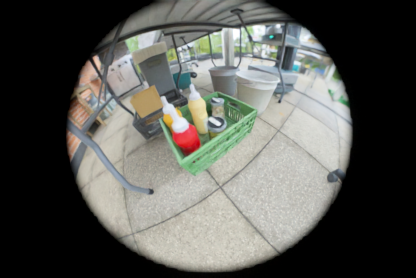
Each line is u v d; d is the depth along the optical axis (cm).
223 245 17.2
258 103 49.3
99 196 26.9
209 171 38.0
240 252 14.4
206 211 26.7
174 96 75.1
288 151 37.4
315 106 60.0
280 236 14.8
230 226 21.9
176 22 36.0
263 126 51.3
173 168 40.5
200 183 34.7
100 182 33.6
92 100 78.4
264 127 50.6
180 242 18.4
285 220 18.3
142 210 26.3
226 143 37.3
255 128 51.1
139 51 39.7
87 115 76.1
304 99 70.0
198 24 41.8
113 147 55.5
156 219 24.2
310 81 126.6
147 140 55.6
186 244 17.9
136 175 38.4
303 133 42.5
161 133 58.4
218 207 27.3
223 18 38.9
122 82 142.2
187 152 30.9
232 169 37.1
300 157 33.5
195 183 34.9
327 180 20.9
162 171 39.7
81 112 63.8
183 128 24.4
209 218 24.8
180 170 39.5
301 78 134.9
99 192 28.7
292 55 51.6
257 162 37.3
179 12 25.0
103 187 31.5
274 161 35.8
